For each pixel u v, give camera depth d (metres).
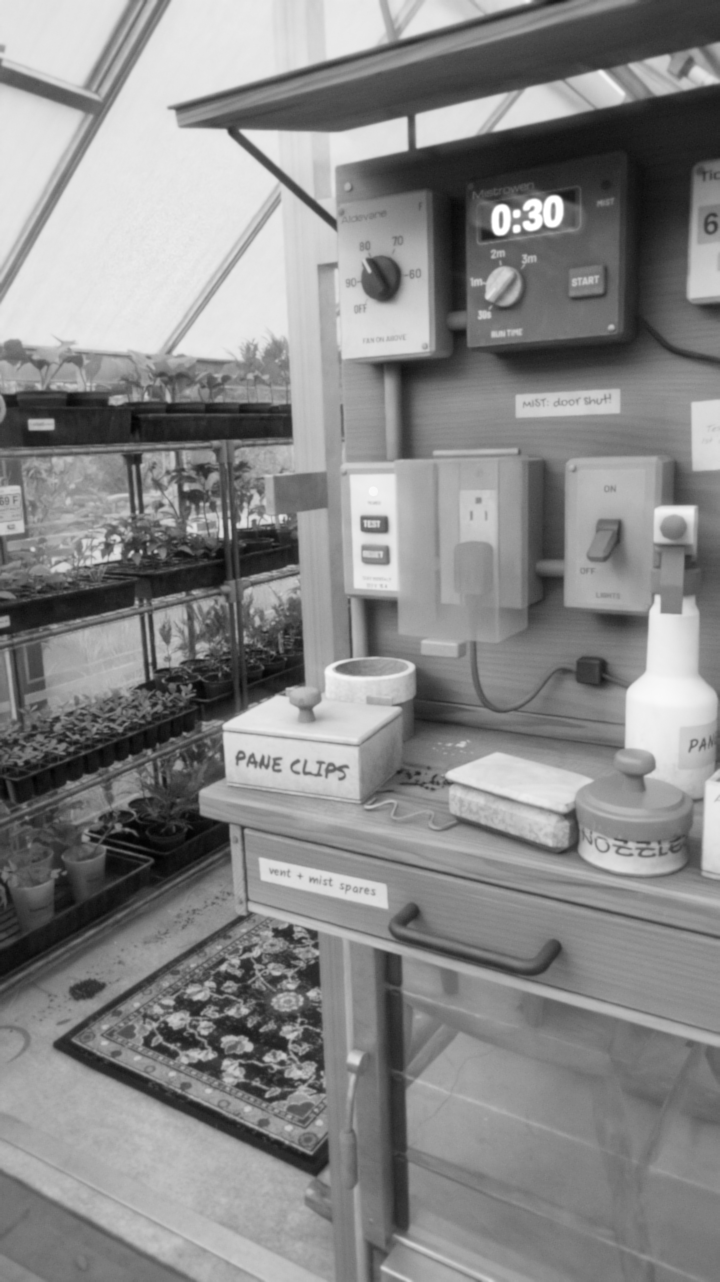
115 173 1.921
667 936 0.547
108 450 1.896
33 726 2.132
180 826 2.280
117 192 1.969
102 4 1.610
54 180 1.824
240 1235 1.255
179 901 2.180
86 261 2.088
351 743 0.673
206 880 2.279
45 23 1.576
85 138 1.777
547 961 0.566
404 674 0.803
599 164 0.653
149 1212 1.297
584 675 0.767
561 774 0.629
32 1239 1.264
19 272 1.992
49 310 2.151
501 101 2.547
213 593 2.208
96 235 2.039
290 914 0.703
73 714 2.228
